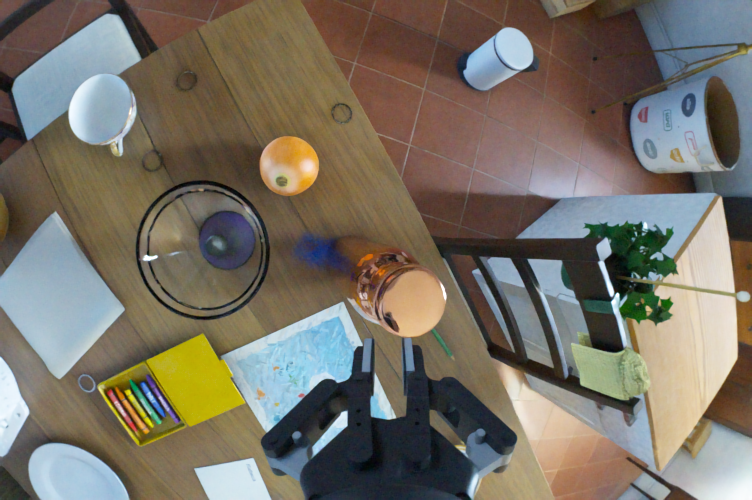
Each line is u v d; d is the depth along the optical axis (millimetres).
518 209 1483
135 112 382
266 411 507
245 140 461
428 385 196
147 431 445
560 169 1532
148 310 445
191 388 454
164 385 444
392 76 1268
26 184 368
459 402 175
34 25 833
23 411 378
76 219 400
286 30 456
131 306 437
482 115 1388
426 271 260
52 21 858
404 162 1317
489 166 1420
